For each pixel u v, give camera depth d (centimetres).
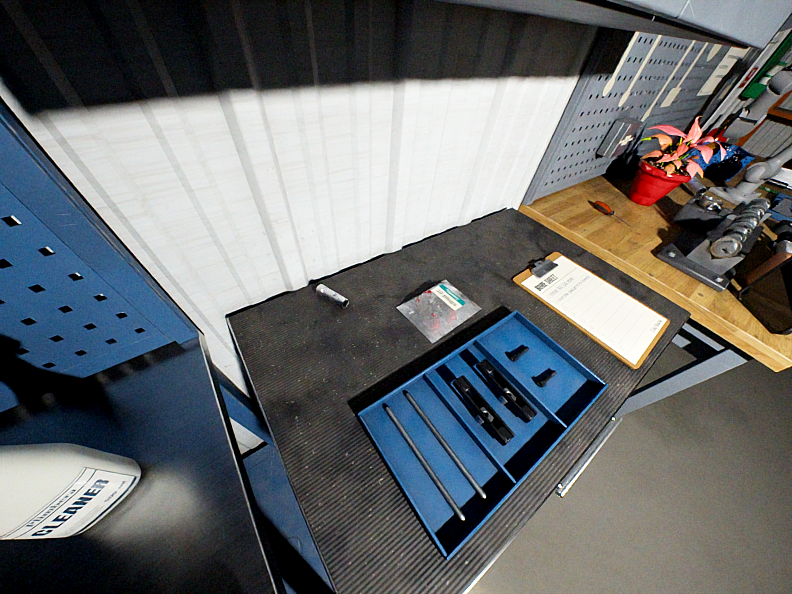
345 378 42.9
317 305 52.6
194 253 40.5
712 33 26.6
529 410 38.5
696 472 117.1
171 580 26.6
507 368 43.5
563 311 54.9
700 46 78.6
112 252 30.1
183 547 28.4
